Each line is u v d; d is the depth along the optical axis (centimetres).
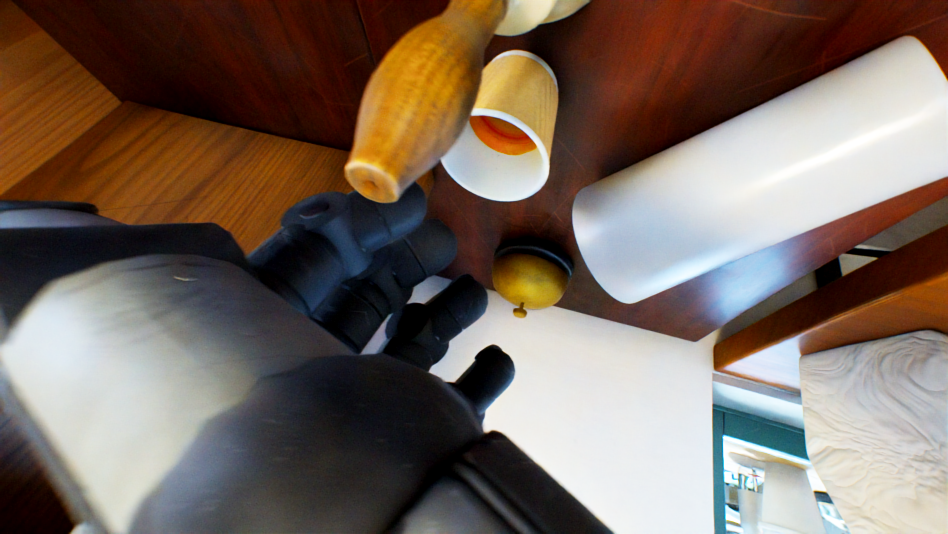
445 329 17.7
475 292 18.0
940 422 24.5
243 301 5.4
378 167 7.6
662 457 39.4
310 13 21.8
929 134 13.6
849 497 27.7
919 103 13.4
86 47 30.1
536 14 13.6
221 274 5.9
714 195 17.6
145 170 30.4
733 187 17.1
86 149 31.3
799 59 17.2
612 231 21.1
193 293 5.2
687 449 39.8
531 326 46.4
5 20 32.5
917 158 14.1
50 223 7.0
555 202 30.2
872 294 26.1
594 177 26.7
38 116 35.1
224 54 26.4
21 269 5.1
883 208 22.7
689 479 38.4
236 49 25.7
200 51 26.9
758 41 17.0
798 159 15.5
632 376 43.5
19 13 33.1
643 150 23.6
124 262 5.5
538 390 42.7
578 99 21.8
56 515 19.4
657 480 38.4
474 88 9.4
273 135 32.5
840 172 15.0
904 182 14.8
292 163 30.9
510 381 17.9
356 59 23.6
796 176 15.7
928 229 53.5
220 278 5.8
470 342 45.3
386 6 20.2
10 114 33.6
